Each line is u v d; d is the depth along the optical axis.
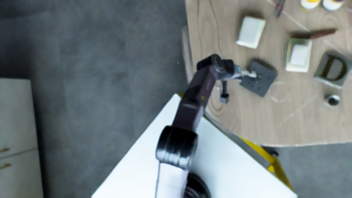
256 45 1.048
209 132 1.169
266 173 1.129
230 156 1.155
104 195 1.272
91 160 2.045
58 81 2.076
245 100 1.082
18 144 1.874
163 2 1.900
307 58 1.013
